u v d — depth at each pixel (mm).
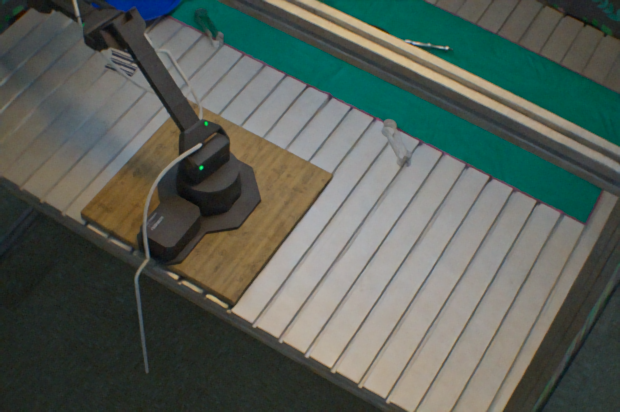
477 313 1995
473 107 1216
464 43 2441
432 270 2047
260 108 2252
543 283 2037
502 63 2411
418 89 1246
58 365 2773
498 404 1863
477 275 2035
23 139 2139
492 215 2131
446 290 2007
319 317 1943
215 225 2018
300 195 2094
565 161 1197
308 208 2087
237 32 2391
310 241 2048
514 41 2465
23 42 2314
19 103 2199
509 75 2389
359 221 2090
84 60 2295
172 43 2351
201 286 1955
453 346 1932
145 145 2136
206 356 2838
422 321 1958
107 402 2721
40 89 2229
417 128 2258
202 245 1997
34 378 2740
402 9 2494
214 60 2329
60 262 2978
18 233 2763
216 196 1990
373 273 2015
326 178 2127
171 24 2390
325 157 2184
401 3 2507
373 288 1994
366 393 1876
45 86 2236
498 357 1924
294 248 2034
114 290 2938
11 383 2723
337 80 2319
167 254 1942
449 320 1965
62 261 2981
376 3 2498
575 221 2142
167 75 1934
